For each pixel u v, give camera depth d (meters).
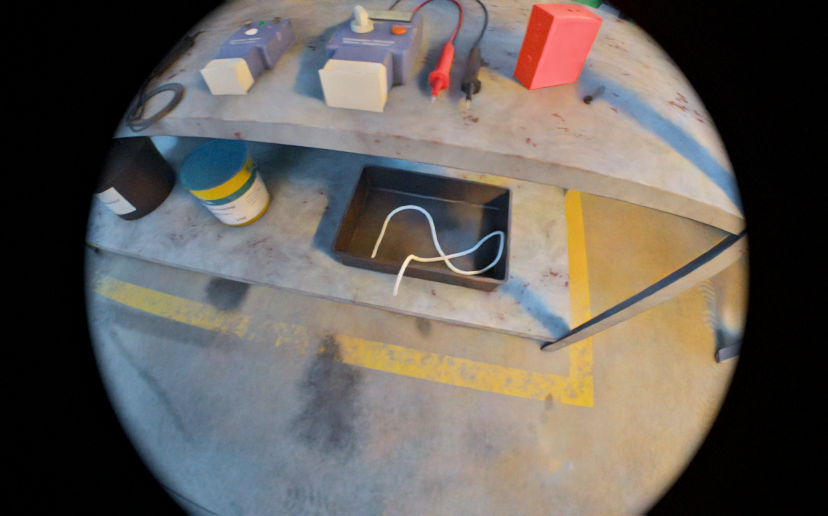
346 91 0.272
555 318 0.764
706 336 0.869
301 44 0.354
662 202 0.273
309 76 0.317
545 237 0.875
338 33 0.290
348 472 0.696
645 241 1.029
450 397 0.784
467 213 0.903
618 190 0.275
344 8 0.410
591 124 0.295
